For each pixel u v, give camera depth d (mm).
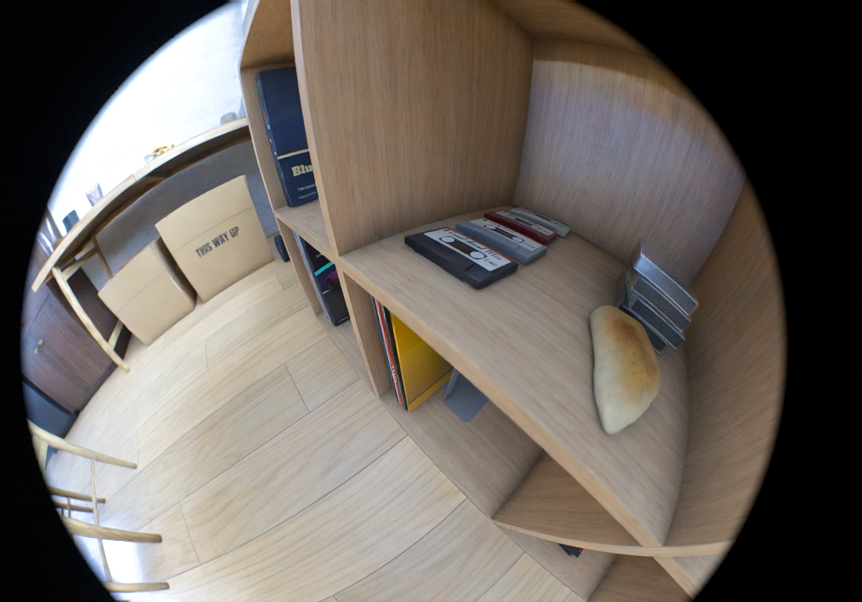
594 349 117
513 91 148
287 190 326
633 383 81
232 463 390
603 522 98
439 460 401
